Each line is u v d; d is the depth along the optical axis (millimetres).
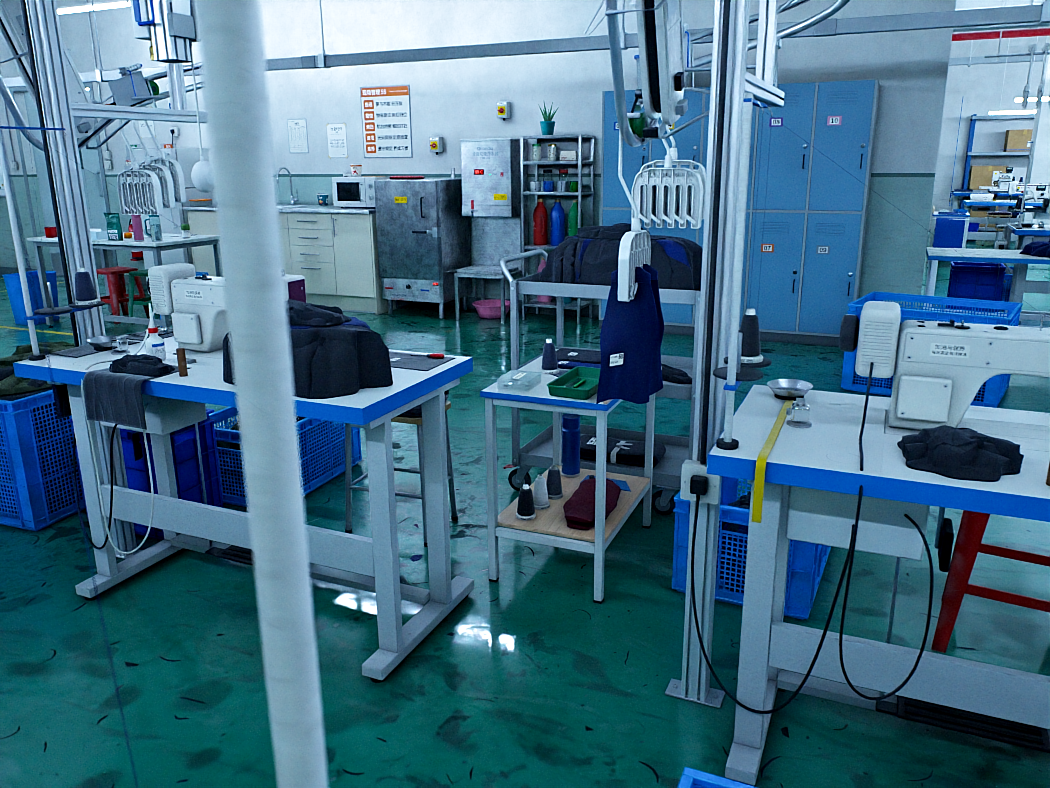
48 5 2389
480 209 6868
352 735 1948
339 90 7540
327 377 1979
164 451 2748
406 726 1977
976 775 1805
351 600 2547
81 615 2476
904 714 1847
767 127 5729
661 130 1885
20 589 2630
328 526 3066
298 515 241
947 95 14476
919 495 1448
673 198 2265
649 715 2009
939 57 5600
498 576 2663
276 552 239
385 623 2173
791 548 2363
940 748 1888
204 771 1837
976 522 2159
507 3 6710
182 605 2527
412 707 2046
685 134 5964
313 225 7324
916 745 1898
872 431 1710
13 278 6835
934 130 5718
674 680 2134
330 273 7379
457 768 1839
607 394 2078
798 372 5209
